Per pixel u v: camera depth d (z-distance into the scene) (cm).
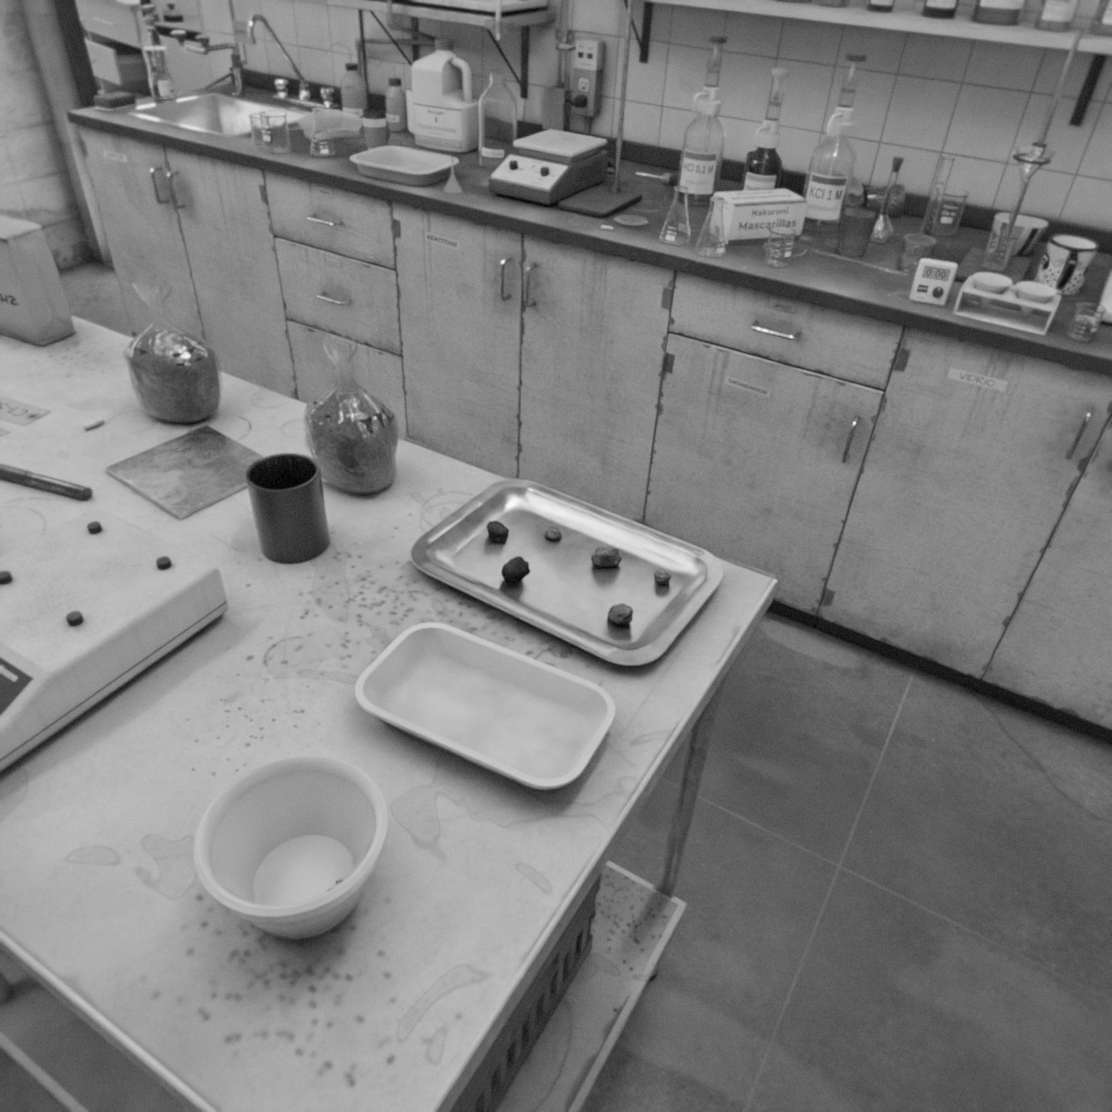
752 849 176.3
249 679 85.3
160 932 64.9
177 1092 57.4
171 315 294.7
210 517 106.0
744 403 199.8
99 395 128.5
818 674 216.7
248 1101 56.3
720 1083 141.6
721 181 237.5
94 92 382.4
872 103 213.2
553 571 100.1
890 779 191.9
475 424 247.3
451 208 211.6
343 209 231.9
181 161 254.3
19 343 140.7
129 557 87.9
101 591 83.7
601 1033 120.0
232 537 103.0
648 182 233.3
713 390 202.2
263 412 126.7
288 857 68.7
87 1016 60.9
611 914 133.9
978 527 186.1
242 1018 60.3
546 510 108.8
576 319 211.7
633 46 235.5
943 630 203.3
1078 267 176.6
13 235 130.4
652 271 194.8
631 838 177.1
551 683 83.3
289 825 69.6
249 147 243.1
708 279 188.9
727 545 223.1
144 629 82.1
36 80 365.1
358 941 65.0
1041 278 181.5
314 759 68.2
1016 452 174.0
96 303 374.4
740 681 213.5
